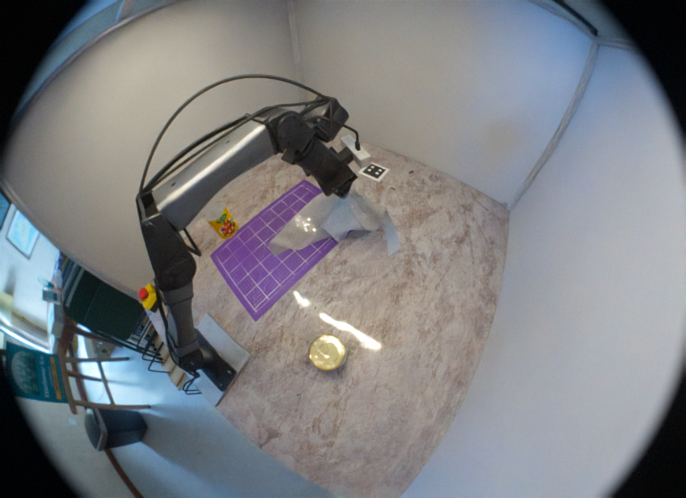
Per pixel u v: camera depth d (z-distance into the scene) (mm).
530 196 520
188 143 500
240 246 626
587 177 218
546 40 150
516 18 158
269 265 592
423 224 652
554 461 68
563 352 182
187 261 231
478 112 497
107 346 1014
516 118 422
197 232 667
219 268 590
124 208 384
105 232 341
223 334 479
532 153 466
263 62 536
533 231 445
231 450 861
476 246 608
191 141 506
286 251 613
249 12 326
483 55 330
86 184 229
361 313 523
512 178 591
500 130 493
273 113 237
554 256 311
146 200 187
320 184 417
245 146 220
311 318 519
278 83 661
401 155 836
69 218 201
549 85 257
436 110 585
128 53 136
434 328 494
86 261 287
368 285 559
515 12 143
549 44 154
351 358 468
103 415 440
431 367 446
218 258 607
